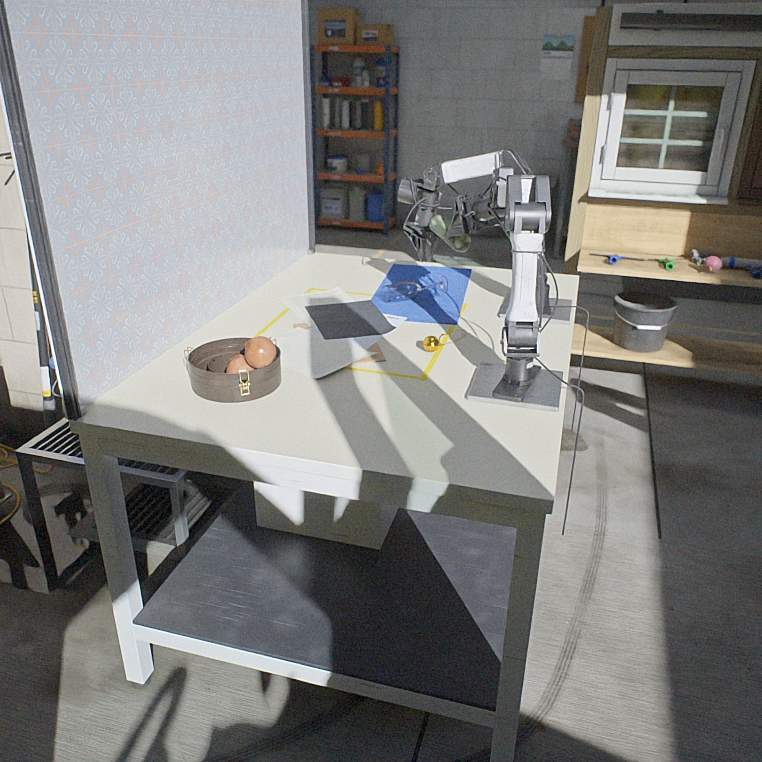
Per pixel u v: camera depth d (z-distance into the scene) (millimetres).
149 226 1687
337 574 1883
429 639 1680
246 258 2204
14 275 2630
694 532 2446
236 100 2015
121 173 1560
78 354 1499
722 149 3090
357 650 1647
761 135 3072
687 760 1661
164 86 1673
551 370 1721
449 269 2524
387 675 1582
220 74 1913
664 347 3441
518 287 1573
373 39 5652
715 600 2145
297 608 1767
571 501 2605
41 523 2437
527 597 1363
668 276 3110
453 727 1734
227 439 1427
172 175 1753
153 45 1612
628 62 3105
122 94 1529
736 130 3092
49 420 2606
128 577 1686
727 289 4921
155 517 2492
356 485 1366
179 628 1702
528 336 1594
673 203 3292
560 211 5442
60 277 1417
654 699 1816
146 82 1605
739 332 4188
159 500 2602
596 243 3460
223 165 1991
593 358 3813
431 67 5852
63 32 1340
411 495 1340
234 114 2015
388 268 2539
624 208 3358
